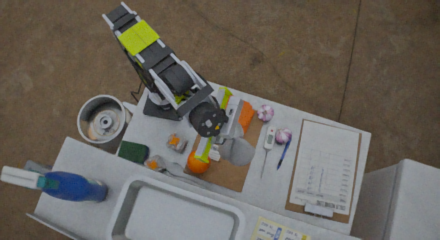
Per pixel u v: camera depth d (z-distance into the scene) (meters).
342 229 0.945
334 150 1.029
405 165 1.013
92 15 2.245
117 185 0.669
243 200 0.982
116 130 1.357
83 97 2.020
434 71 2.070
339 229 0.945
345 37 2.161
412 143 1.893
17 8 2.295
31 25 2.231
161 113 1.067
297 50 2.125
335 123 1.065
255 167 1.017
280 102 1.997
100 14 2.247
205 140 0.679
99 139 1.350
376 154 1.873
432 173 0.998
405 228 0.938
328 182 0.993
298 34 2.169
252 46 2.139
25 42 2.179
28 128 1.948
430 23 2.213
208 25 2.197
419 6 2.268
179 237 0.631
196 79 0.583
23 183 0.407
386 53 2.118
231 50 2.127
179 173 1.012
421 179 0.992
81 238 0.621
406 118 1.951
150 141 1.049
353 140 1.040
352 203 0.972
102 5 2.275
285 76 2.058
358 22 2.206
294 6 2.252
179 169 1.017
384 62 2.093
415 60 2.099
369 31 2.180
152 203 0.655
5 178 0.411
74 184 0.539
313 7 2.250
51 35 2.193
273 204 0.976
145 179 0.610
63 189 0.517
